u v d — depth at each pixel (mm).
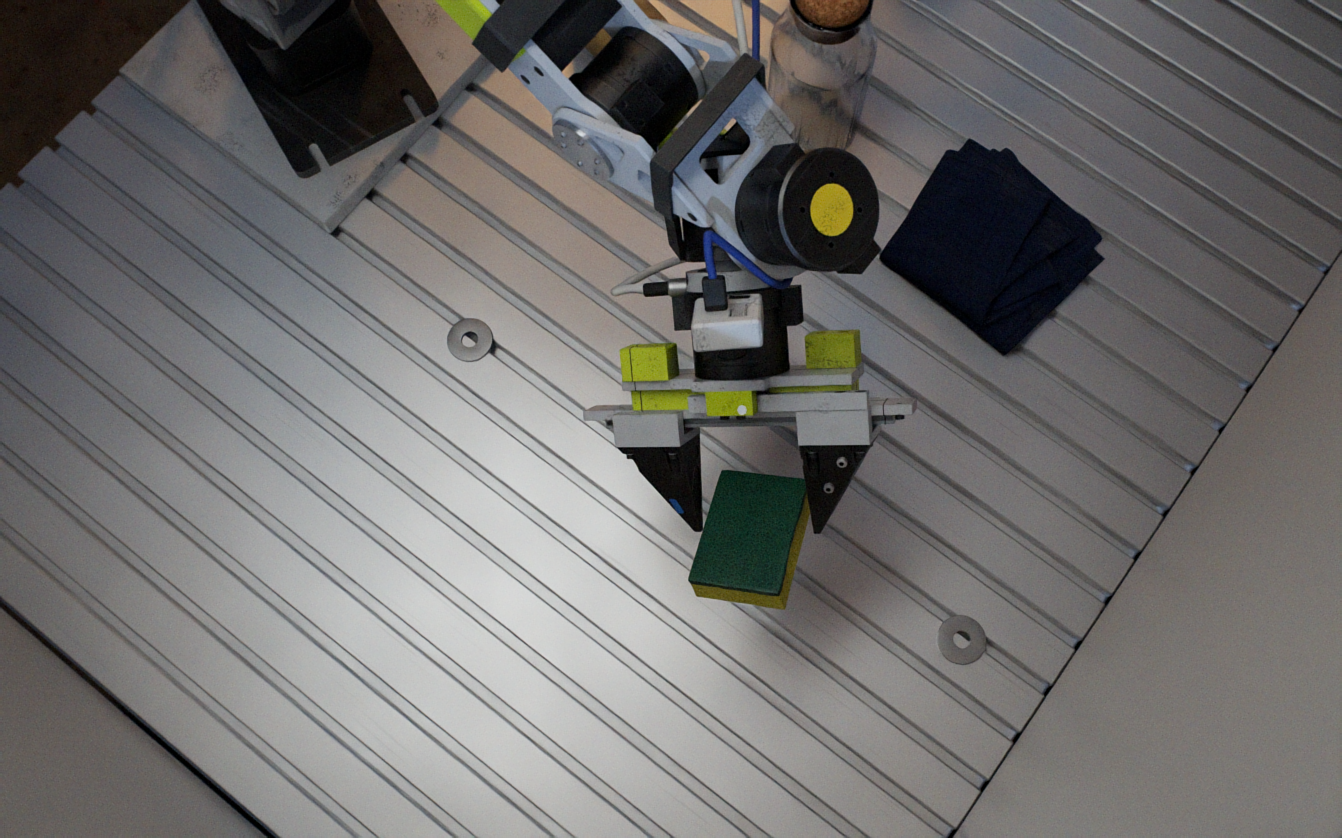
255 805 828
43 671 802
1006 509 892
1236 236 955
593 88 612
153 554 875
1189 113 984
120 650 856
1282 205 963
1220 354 927
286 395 922
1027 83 1004
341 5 897
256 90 950
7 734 662
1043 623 881
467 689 852
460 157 966
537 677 854
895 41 1003
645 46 622
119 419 903
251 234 959
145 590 868
